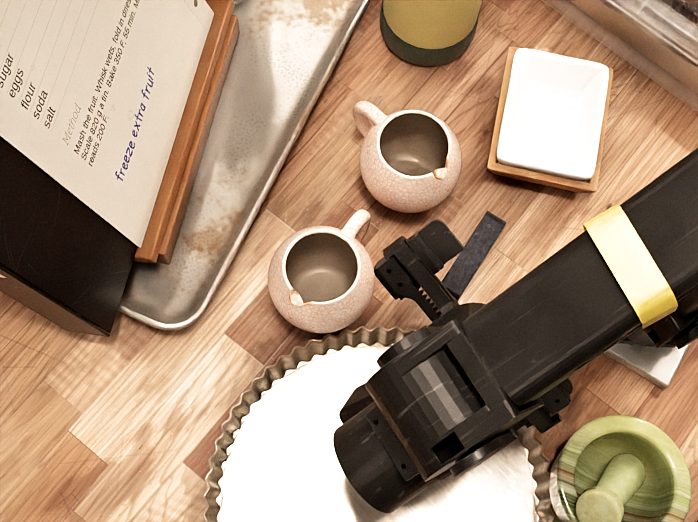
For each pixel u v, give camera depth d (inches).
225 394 33.91
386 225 36.02
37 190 28.89
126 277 33.38
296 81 37.53
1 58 26.96
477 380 20.40
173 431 33.46
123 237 33.01
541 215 36.35
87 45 30.23
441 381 20.84
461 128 37.33
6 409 33.50
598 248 19.48
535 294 20.15
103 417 33.53
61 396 33.70
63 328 33.16
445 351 21.14
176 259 35.18
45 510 32.52
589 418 34.09
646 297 19.17
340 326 32.52
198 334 34.53
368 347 34.53
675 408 34.30
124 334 34.44
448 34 35.90
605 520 28.57
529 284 20.21
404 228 36.01
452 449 22.72
